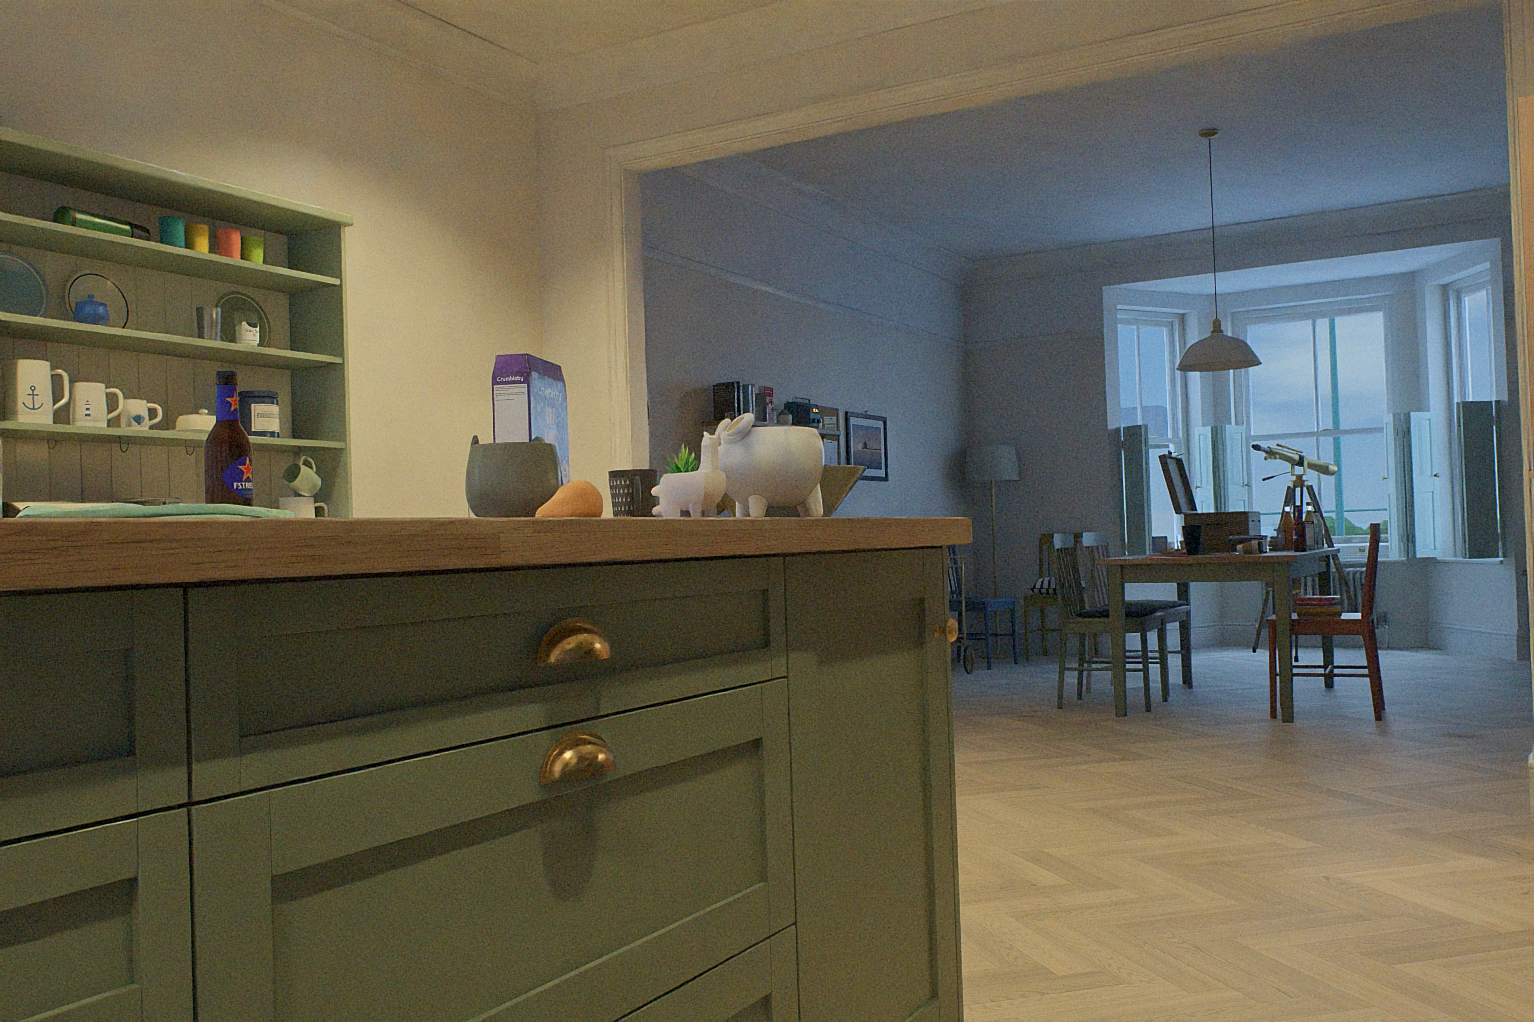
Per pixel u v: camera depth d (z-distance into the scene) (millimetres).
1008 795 4528
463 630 1113
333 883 984
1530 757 3974
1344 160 7458
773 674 1542
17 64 3777
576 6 4987
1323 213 8671
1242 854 3606
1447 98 6421
